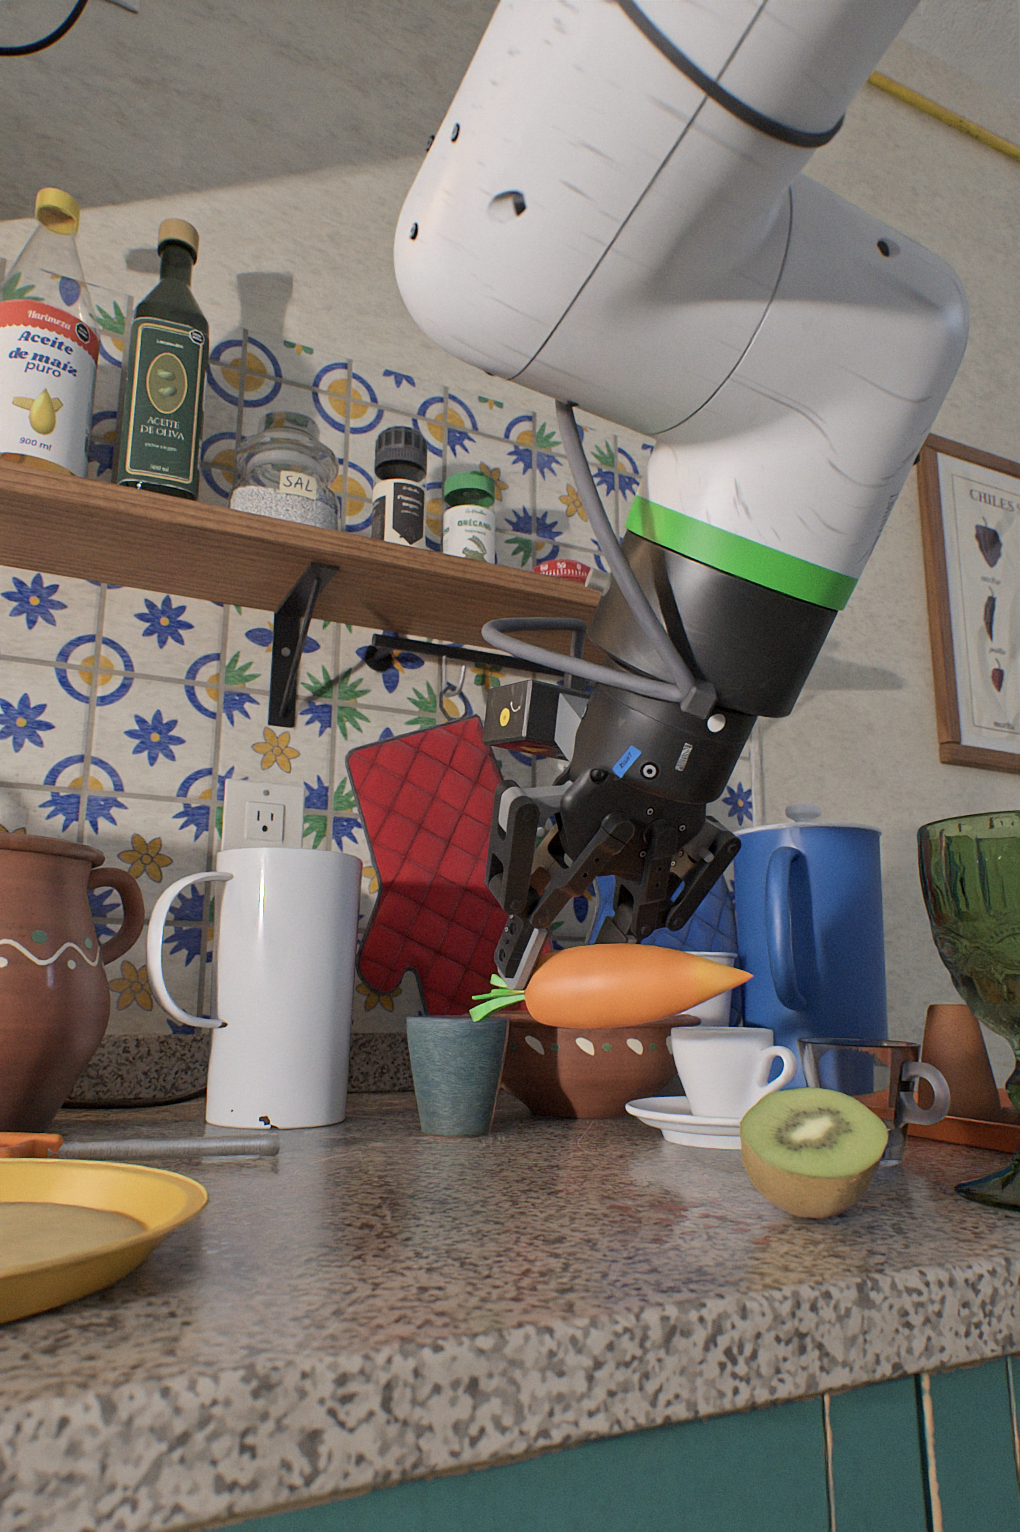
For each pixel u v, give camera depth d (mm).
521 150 296
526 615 924
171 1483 221
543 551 1065
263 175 1003
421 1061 614
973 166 1545
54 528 758
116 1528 215
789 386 363
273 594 881
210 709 881
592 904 1015
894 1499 338
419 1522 271
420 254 338
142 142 953
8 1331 258
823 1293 305
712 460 393
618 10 263
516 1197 432
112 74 952
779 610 404
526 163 297
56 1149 476
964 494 1370
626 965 480
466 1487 278
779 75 266
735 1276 314
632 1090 690
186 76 986
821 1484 327
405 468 931
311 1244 348
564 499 1090
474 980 860
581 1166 511
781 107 274
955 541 1344
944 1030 658
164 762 856
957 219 1504
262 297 979
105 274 914
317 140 1038
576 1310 279
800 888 828
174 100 975
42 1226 334
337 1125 654
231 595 884
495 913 877
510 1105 782
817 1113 408
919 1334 318
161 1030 817
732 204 299
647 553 419
